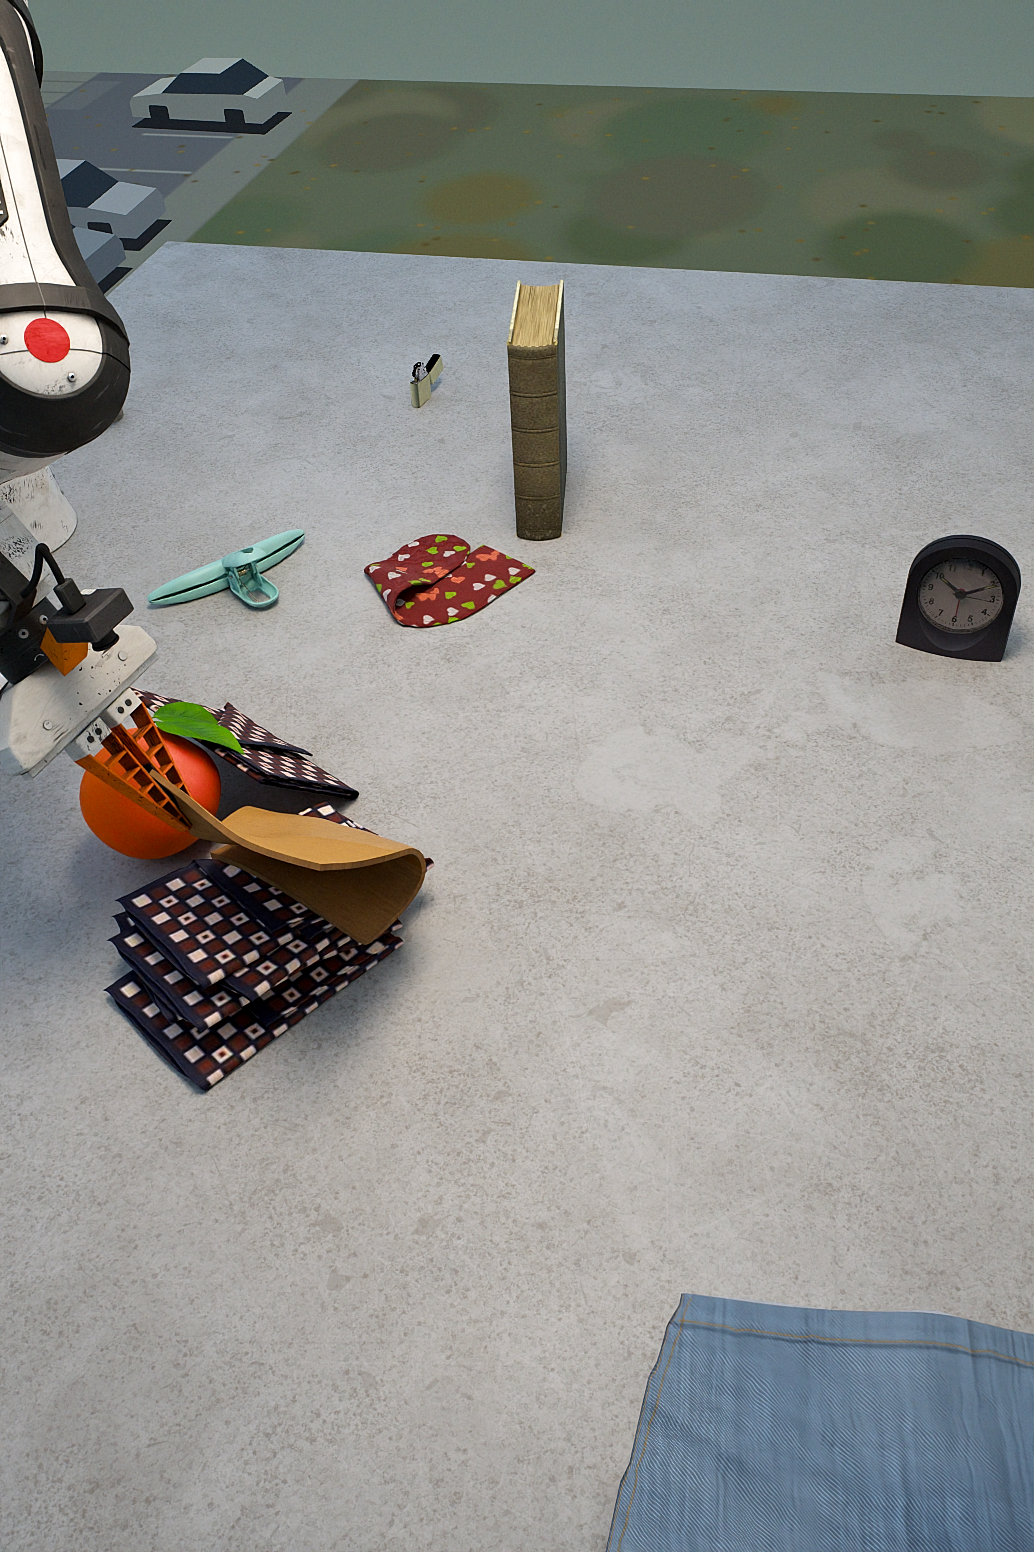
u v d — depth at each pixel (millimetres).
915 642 1137
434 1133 815
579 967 904
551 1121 817
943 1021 858
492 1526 652
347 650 1176
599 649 1160
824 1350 704
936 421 1424
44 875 990
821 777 1030
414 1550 646
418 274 1773
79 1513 665
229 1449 684
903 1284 732
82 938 943
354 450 1435
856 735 1063
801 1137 801
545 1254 754
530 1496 662
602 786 1033
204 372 1589
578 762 1055
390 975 906
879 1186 776
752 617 1184
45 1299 748
